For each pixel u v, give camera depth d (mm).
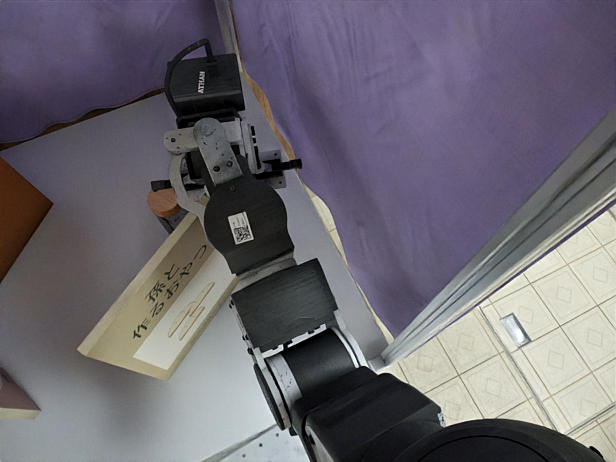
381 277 535
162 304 466
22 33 626
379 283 554
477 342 1340
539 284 1418
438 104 268
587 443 1215
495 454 158
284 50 562
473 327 1360
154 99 816
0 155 765
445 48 238
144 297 423
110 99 790
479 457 160
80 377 604
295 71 521
